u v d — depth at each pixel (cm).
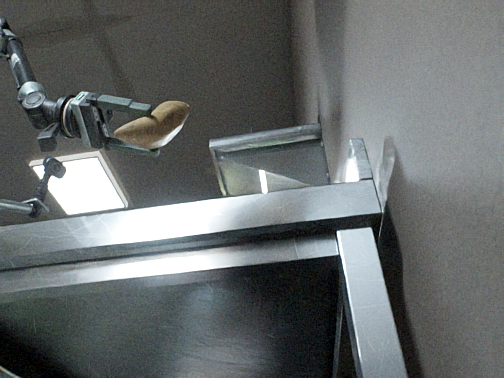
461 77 25.0
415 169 35.4
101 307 64.6
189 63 258.9
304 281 59.4
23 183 340.0
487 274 24.0
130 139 60.1
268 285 60.1
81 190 340.1
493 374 24.5
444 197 29.5
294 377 92.6
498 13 20.3
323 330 72.9
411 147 35.9
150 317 67.7
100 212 370.7
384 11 40.4
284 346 78.3
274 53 254.6
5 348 75.4
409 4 33.0
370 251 39.9
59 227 47.2
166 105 69.1
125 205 355.4
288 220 42.3
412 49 33.3
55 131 65.7
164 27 240.8
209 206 45.2
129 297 62.2
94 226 46.4
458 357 29.7
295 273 57.6
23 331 71.1
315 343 77.4
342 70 68.7
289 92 276.5
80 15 234.6
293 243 42.9
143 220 45.7
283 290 61.3
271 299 63.5
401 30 35.7
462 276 27.6
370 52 47.8
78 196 345.7
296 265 42.4
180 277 43.8
